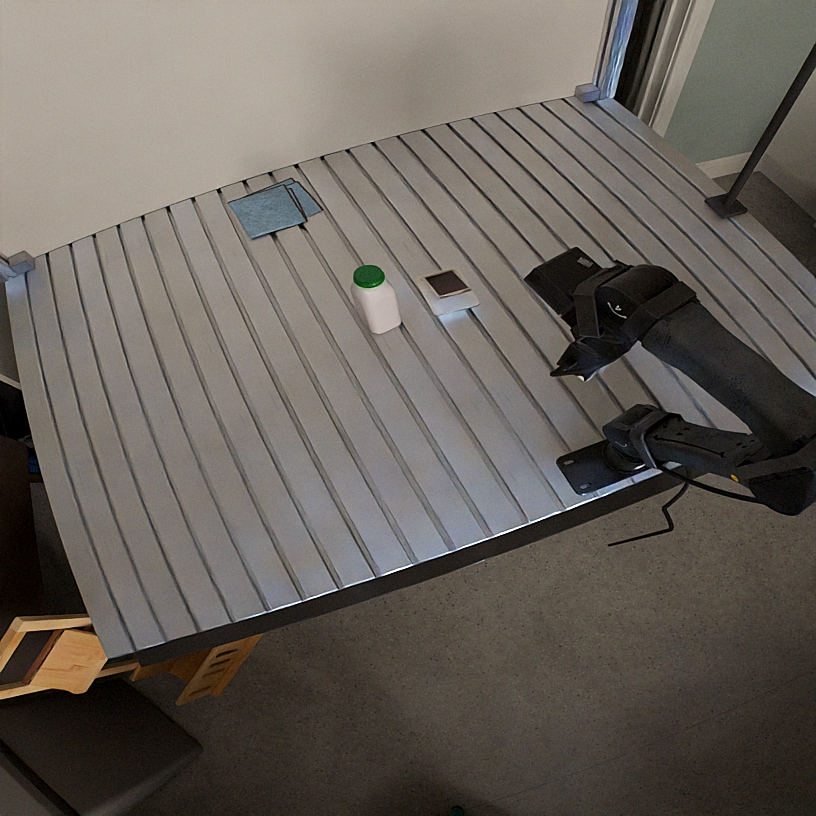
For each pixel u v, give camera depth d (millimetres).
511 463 874
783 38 1395
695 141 1832
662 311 497
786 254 997
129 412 942
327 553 836
